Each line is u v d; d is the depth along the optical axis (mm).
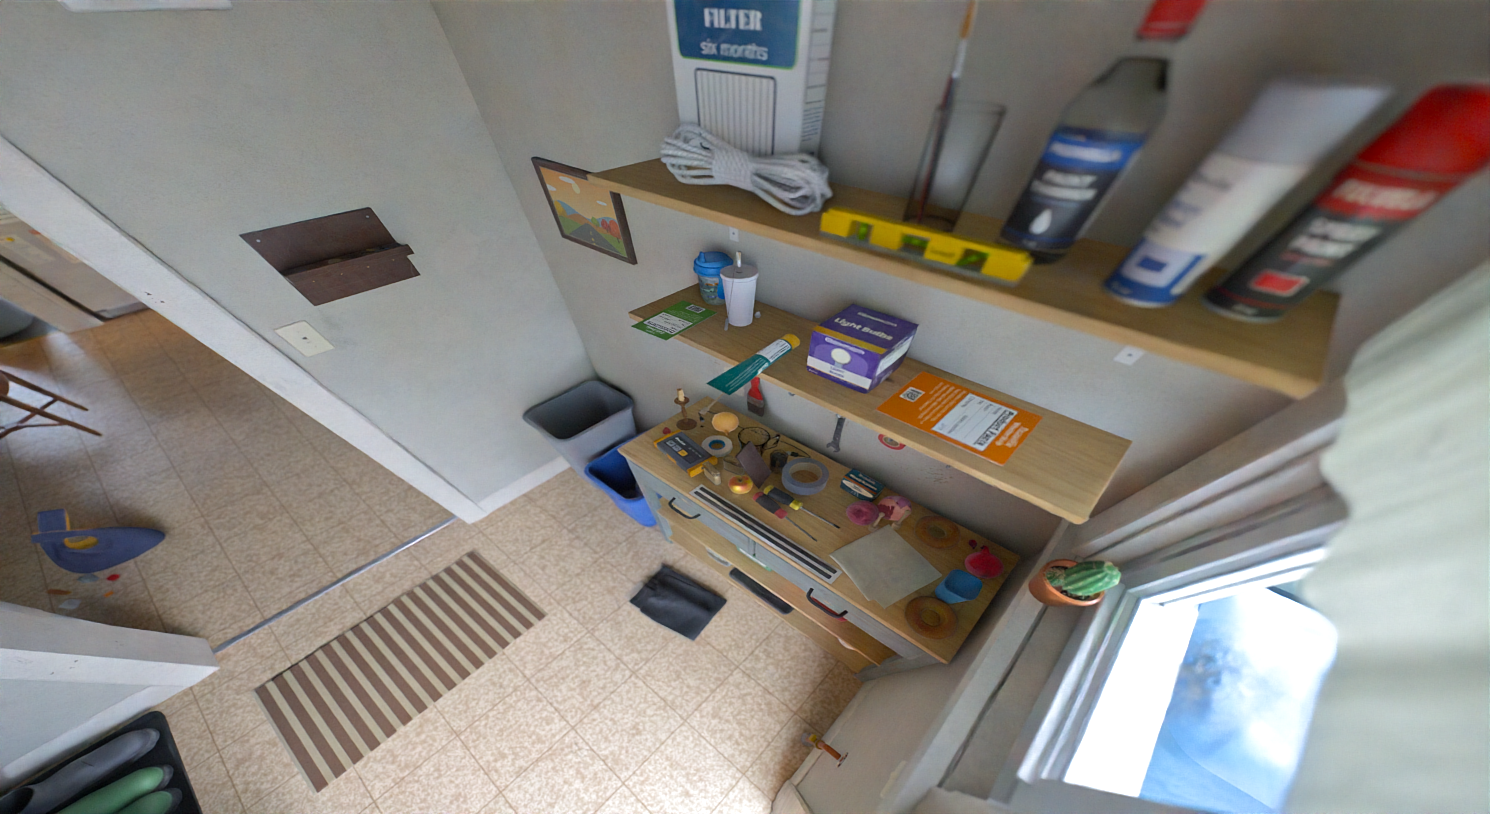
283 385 1206
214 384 2733
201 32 798
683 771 1415
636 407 2017
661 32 701
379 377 1380
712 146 633
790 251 854
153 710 1523
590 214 1144
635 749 1455
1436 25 334
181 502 2122
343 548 1958
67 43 721
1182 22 336
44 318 3006
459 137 1146
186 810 1339
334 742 1460
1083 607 746
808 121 610
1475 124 285
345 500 2137
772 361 826
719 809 1351
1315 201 356
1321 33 364
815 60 553
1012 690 658
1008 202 581
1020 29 465
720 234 934
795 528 1110
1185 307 439
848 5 536
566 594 1819
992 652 695
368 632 1705
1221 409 602
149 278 924
